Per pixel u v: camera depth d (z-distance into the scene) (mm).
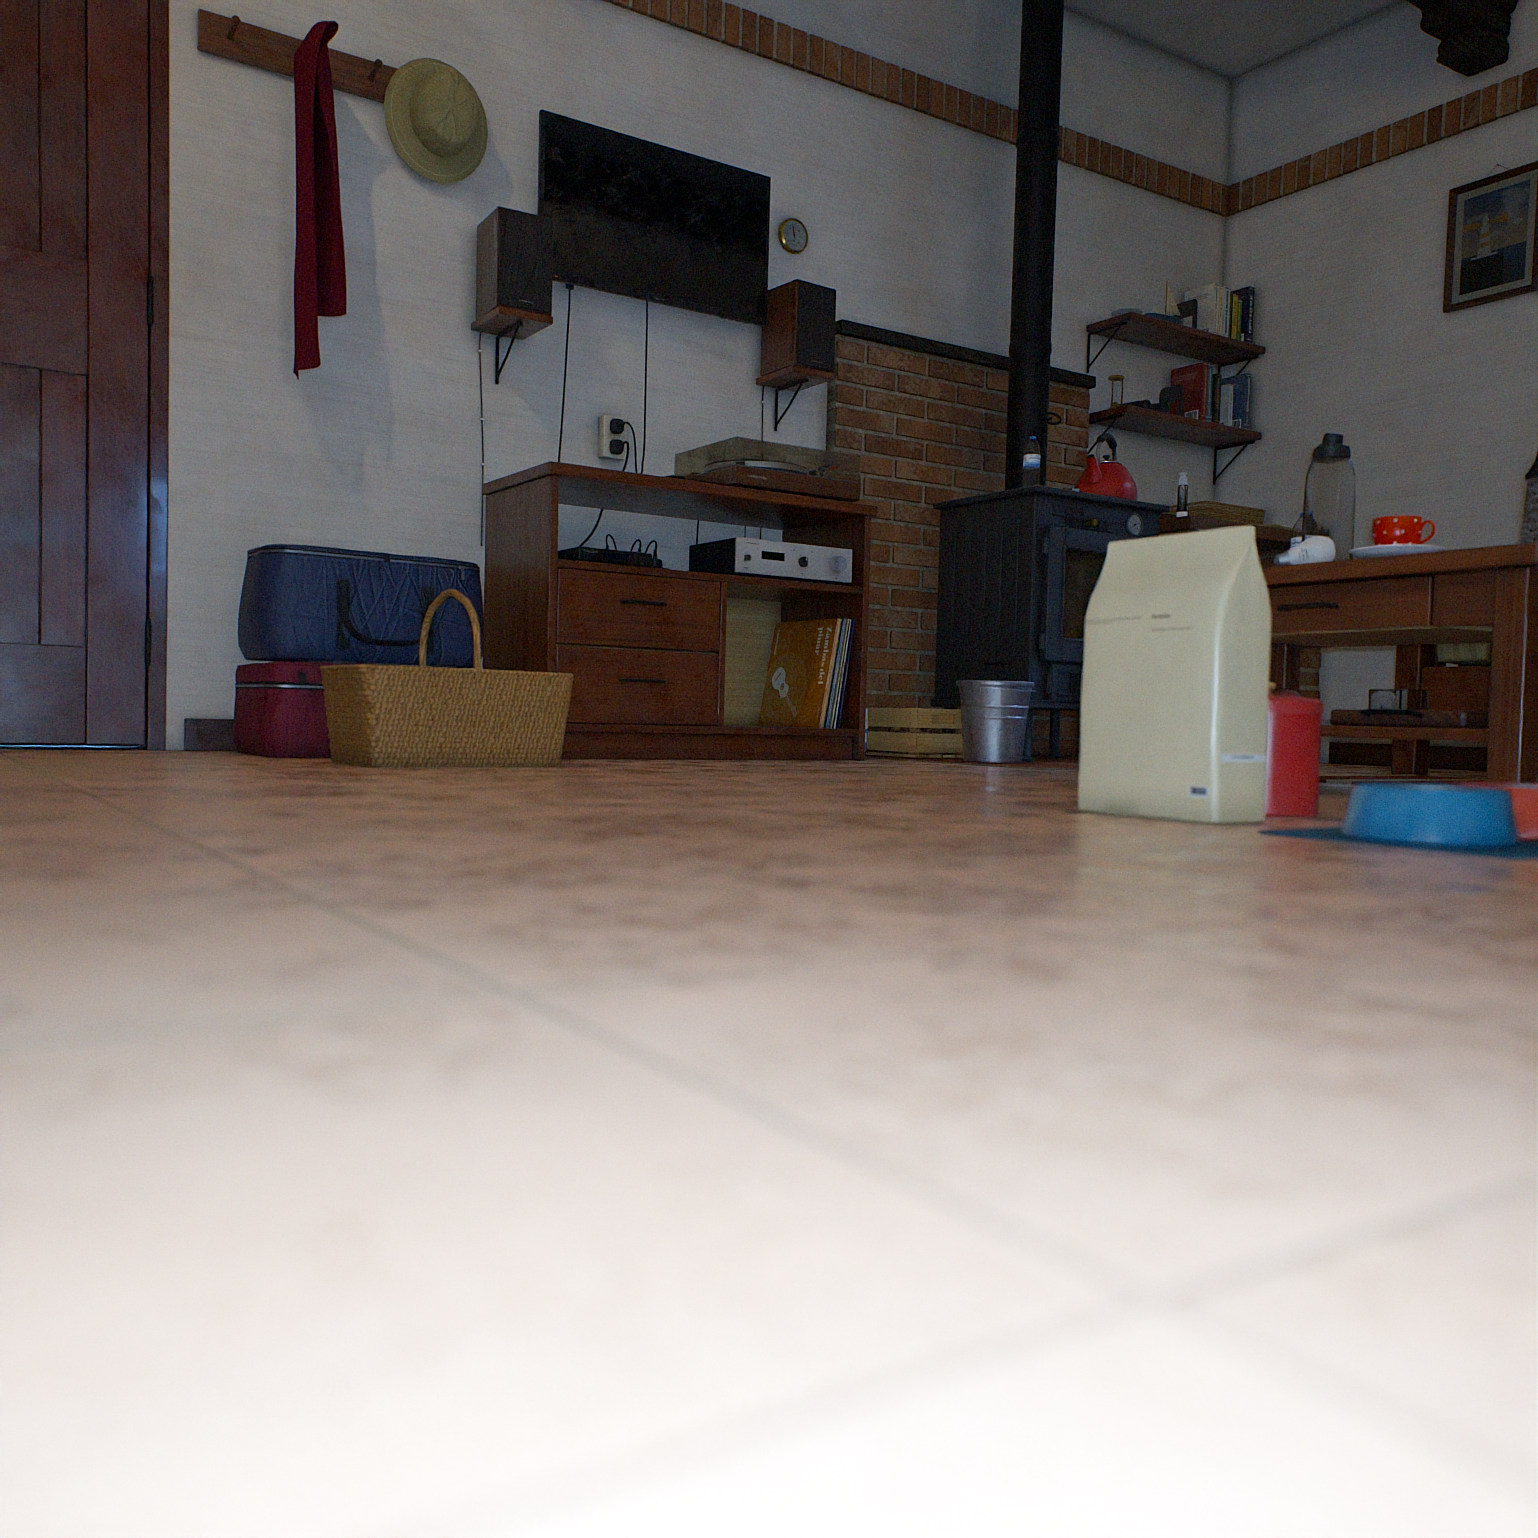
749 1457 228
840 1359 263
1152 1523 213
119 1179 352
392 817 1491
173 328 3221
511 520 3459
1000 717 3762
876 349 4302
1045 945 753
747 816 1638
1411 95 4659
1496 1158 401
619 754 3422
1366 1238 334
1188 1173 378
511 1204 340
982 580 4111
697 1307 284
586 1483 220
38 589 3097
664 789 2161
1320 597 2514
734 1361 261
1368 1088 473
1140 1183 368
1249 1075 485
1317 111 4955
